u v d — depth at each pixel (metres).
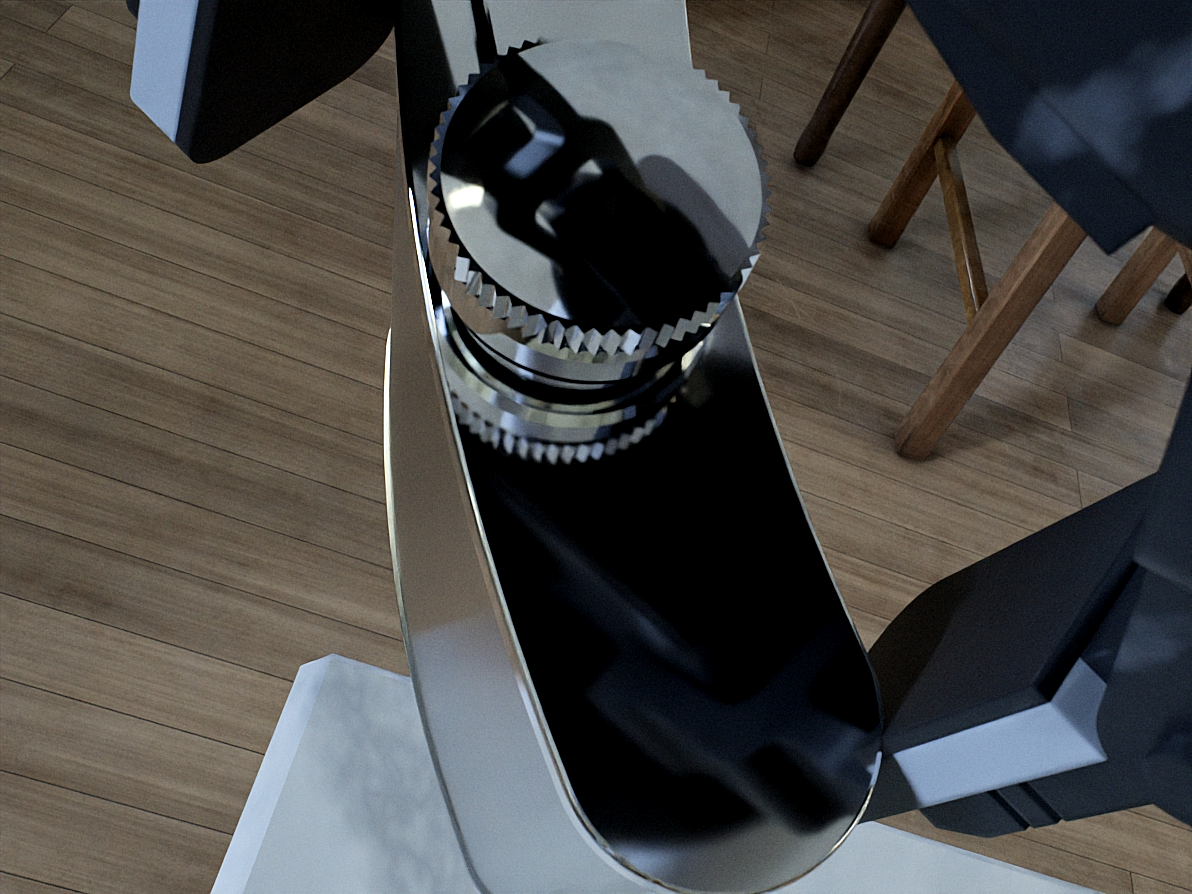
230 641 1.083
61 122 1.391
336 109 1.579
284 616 1.116
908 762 0.104
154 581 1.091
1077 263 2.025
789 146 1.923
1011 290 1.413
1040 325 1.870
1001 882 0.313
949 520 1.523
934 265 1.865
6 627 1.019
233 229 1.386
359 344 1.349
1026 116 0.064
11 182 1.311
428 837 0.266
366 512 1.218
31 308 1.222
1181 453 0.061
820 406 1.567
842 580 1.395
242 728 1.039
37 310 1.223
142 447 1.170
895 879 0.302
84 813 0.952
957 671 0.103
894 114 2.110
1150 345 1.950
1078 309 1.938
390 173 1.541
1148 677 0.080
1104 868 1.280
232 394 1.246
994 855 1.239
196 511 1.149
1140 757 0.085
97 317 1.244
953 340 1.763
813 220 1.821
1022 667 0.092
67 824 0.943
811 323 1.666
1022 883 0.315
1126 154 0.061
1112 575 0.095
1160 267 1.882
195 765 1.006
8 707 0.980
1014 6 0.059
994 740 0.095
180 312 1.286
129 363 1.224
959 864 0.311
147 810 0.971
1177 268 2.140
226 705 1.046
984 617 0.108
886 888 0.299
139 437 1.176
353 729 0.275
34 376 1.175
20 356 1.183
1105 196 0.064
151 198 1.370
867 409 1.598
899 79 2.196
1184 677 0.078
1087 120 0.061
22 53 1.435
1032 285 1.407
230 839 0.980
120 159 1.389
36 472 1.114
